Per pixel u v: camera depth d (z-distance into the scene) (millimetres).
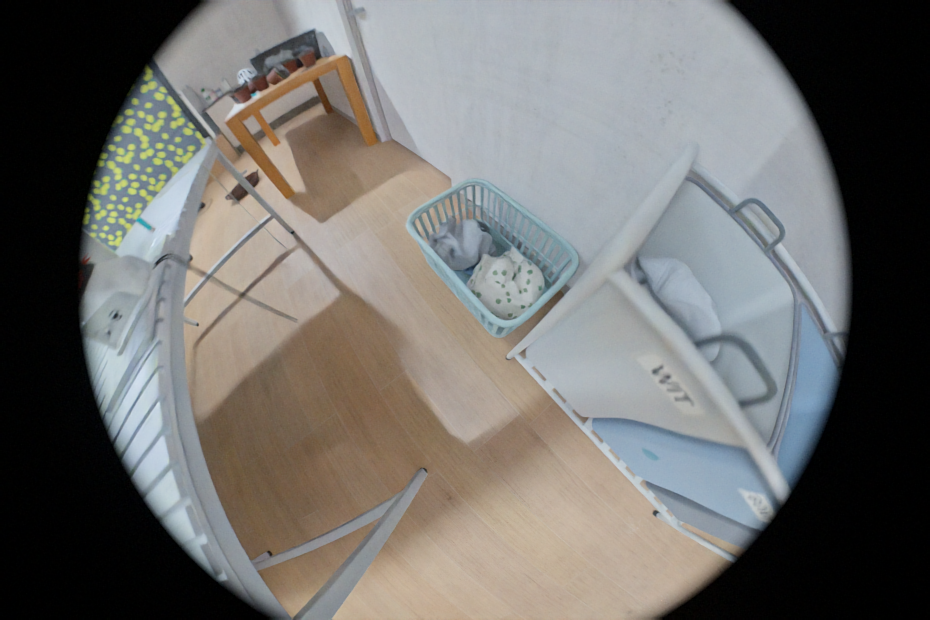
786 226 161
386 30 693
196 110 1257
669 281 368
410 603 389
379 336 925
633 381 273
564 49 310
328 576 424
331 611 89
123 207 339
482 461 692
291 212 1341
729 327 296
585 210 595
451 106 729
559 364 505
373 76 1111
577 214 631
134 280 151
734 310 288
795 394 171
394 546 531
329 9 687
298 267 1118
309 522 551
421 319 948
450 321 938
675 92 218
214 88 1452
